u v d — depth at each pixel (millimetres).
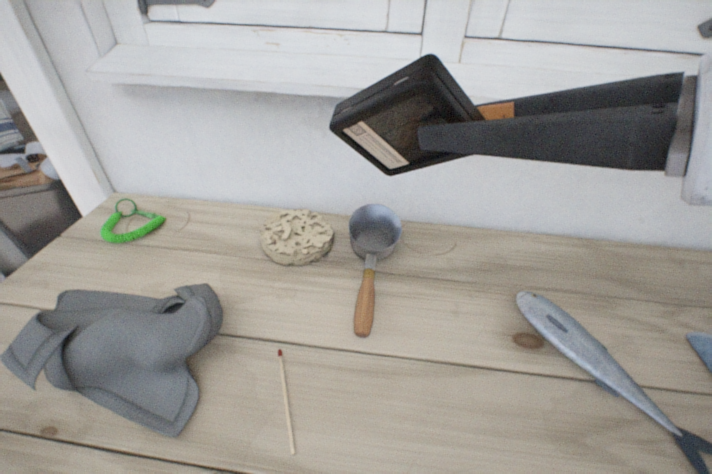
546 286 406
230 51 424
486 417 285
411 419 283
